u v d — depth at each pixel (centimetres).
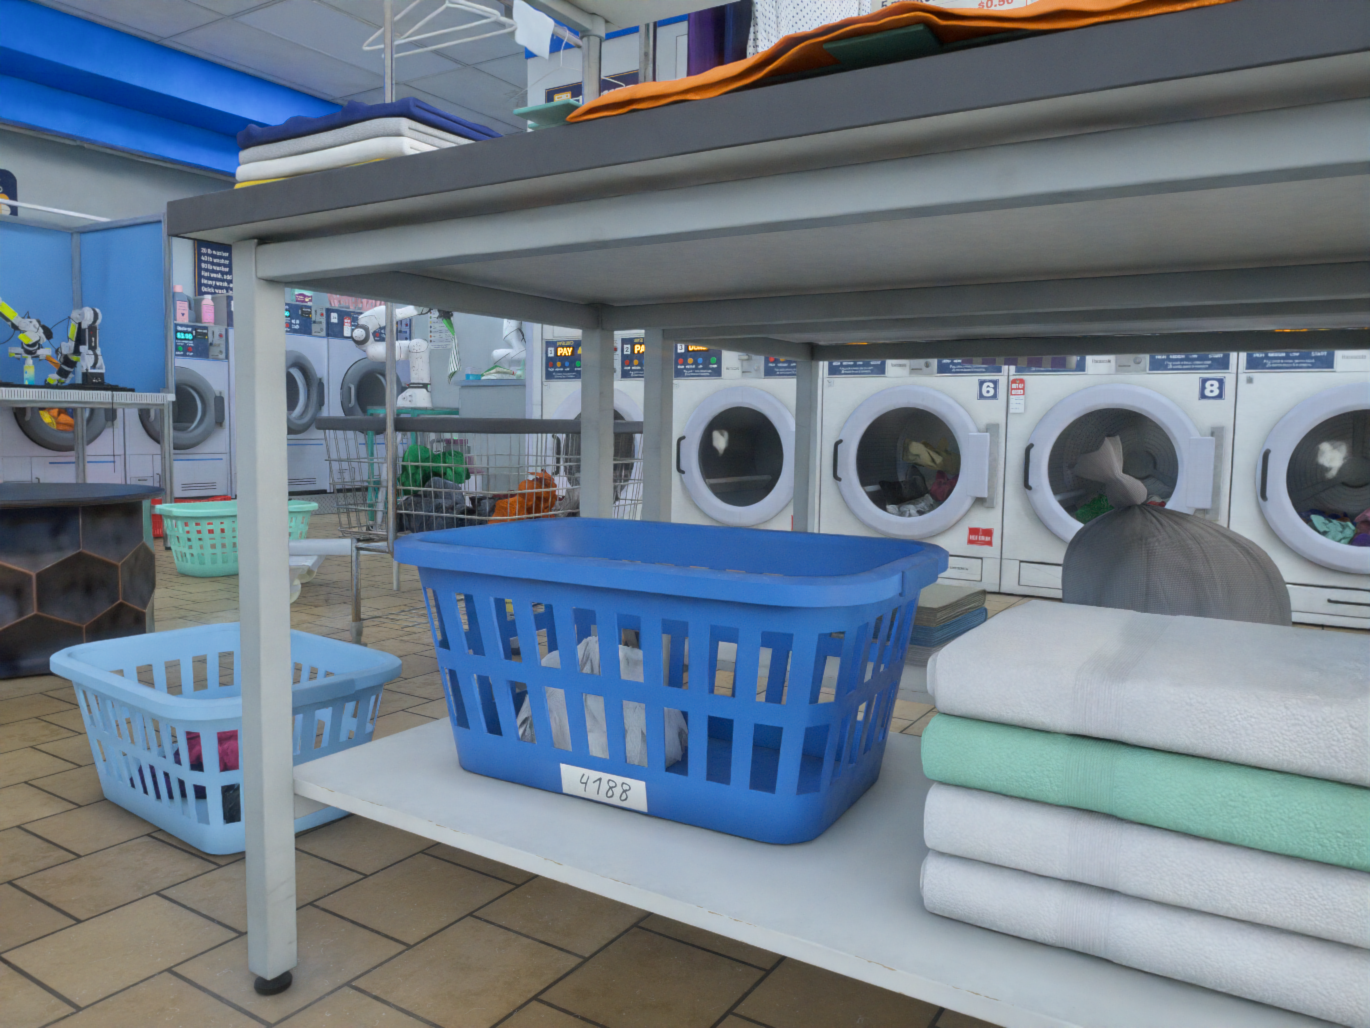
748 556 131.4
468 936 128.3
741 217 75.0
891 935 81.4
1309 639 89.4
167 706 141.8
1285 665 79.5
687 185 81.7
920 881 85.2
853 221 72.8
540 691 108.7
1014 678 79.4
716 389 466.4
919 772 120.3
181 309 628.3
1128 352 191.3
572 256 117.3
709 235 79.1
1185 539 153.6
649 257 117.2
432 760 121.9
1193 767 73.0
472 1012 111.7
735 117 69.0
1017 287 124.4
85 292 525.7
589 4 154.1
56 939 125.4
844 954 78.6
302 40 569.7
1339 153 54.8
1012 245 105.8
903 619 110.0
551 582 104.3
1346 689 72.0
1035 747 78.7
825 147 69.9
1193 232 97.1
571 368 511.1
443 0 514.6
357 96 669.6
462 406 560.0
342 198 91.0
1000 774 79.9
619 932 130.0
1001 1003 72.0
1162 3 55.1
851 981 119.2
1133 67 55.4
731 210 75.5
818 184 71.6
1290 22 51.3
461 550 107.2
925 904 84.2
